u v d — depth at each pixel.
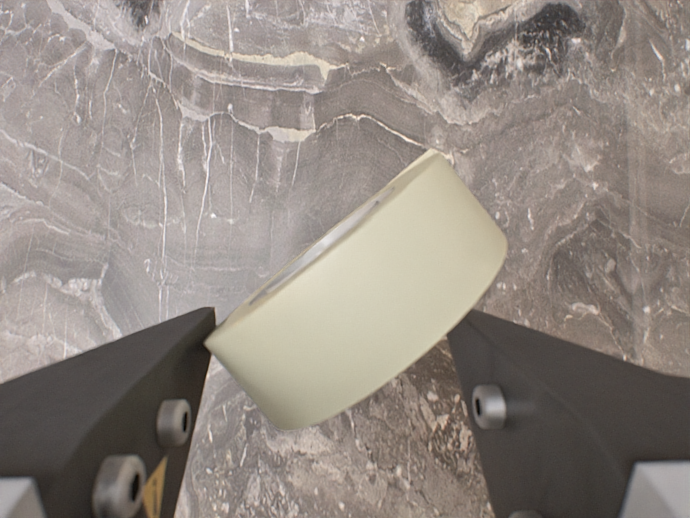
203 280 0.258
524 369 0.063
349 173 0.268
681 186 0.274
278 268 0.260
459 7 0.283
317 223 0.264
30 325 0.252
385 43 0.279
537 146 0.274
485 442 0.078
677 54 0.284
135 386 0.059
